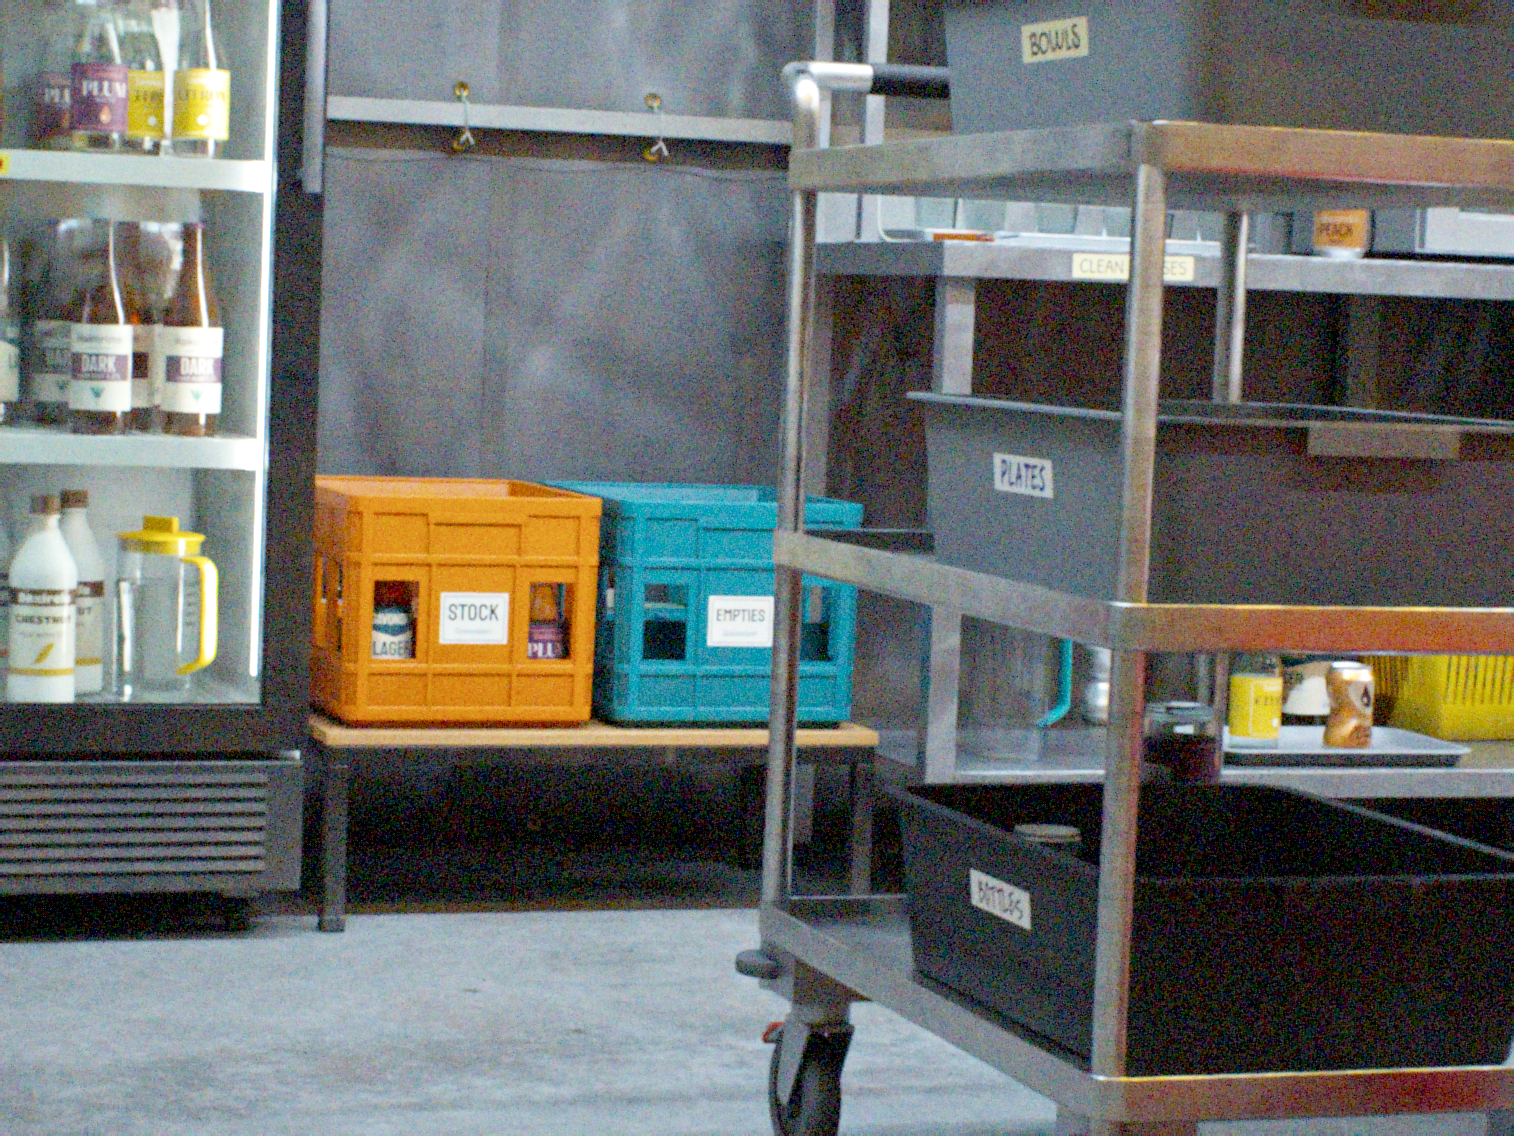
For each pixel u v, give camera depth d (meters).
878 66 3.270
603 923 4.449
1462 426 2.601
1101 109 2.672
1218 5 2.522
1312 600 2.605
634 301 4.967
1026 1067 2.627
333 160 4.815
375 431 4.879
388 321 4.861
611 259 4.950
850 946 3.123
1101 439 2.627
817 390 4.918
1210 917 2.605
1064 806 3.092
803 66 3.228
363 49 4.819
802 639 4.600
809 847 5.146
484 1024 3.802
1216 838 3.137
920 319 5.106
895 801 5.161
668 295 4.981
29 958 4.071
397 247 4.863
